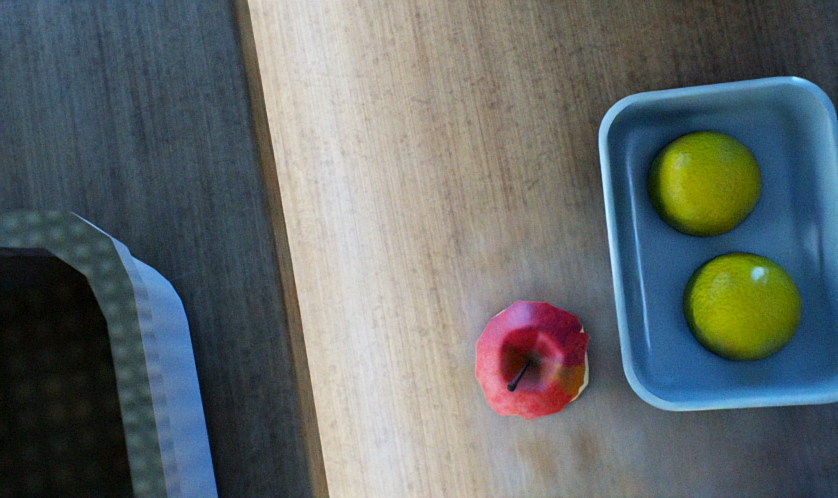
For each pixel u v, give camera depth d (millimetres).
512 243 527
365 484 521
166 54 408
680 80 526
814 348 493
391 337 529
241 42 408
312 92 555
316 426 402
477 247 530
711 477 498
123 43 411
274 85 558
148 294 343
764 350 477
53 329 392
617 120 501
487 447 515
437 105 543
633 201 515
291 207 547
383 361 528
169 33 409
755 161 491
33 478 385
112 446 382
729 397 471
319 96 554
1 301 395
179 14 409
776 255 502
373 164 544
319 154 549
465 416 518
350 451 524
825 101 480
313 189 547
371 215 540
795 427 495
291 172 550
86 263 320
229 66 403
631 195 516
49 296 394
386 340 530
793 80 484
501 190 532
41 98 413
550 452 510
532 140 533
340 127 549
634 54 532
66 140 409
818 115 487
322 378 532
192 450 353
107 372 387
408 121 544
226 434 383
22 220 325
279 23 563
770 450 496
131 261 330
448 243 532
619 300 481
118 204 402
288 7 563
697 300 486
